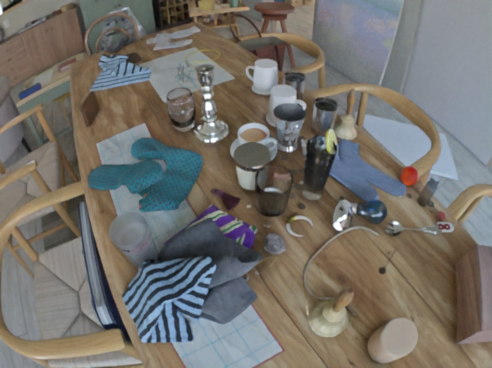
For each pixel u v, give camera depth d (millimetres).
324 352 491
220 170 812
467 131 1942
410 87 2335
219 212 676
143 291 527
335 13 2459
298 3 4460
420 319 511
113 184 771
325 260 628
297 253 643
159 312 494
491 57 1423
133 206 733
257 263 588
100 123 983
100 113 1027
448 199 1673
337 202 732
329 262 624
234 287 547
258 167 681
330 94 1192
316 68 1351
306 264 621
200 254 602
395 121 2192
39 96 1652
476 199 883
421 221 681
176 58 1304
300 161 829
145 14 3390
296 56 2974
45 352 501
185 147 877
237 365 479
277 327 532
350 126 874
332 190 758
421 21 1864
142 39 1541
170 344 506
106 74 1247
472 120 1852
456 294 534
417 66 2151
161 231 683
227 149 867
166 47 1388
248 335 522
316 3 2756
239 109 999
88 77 1258
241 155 704
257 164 684
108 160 849
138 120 979
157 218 707
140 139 879
